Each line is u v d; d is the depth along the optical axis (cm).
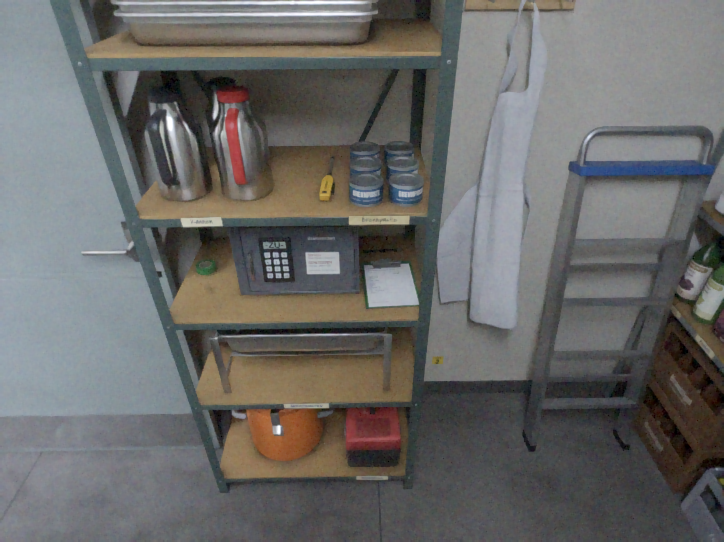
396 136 149.7
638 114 147.0
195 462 194.4
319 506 179.3
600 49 135.7
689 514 173.3
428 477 188.8
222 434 205.2
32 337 159.3
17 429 188.3
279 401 153.3
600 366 215.0
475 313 170.8
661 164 149.7
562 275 163.0
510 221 152.8
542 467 192.3
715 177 160.3
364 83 140.0
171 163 111.5
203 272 149.1
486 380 218.9
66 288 147.4
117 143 120.3
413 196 114.0
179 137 108.8
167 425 188.6
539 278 184.4
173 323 131.4
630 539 169.4
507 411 214.9
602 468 191.9
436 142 102.0
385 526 173.2
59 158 122.4
